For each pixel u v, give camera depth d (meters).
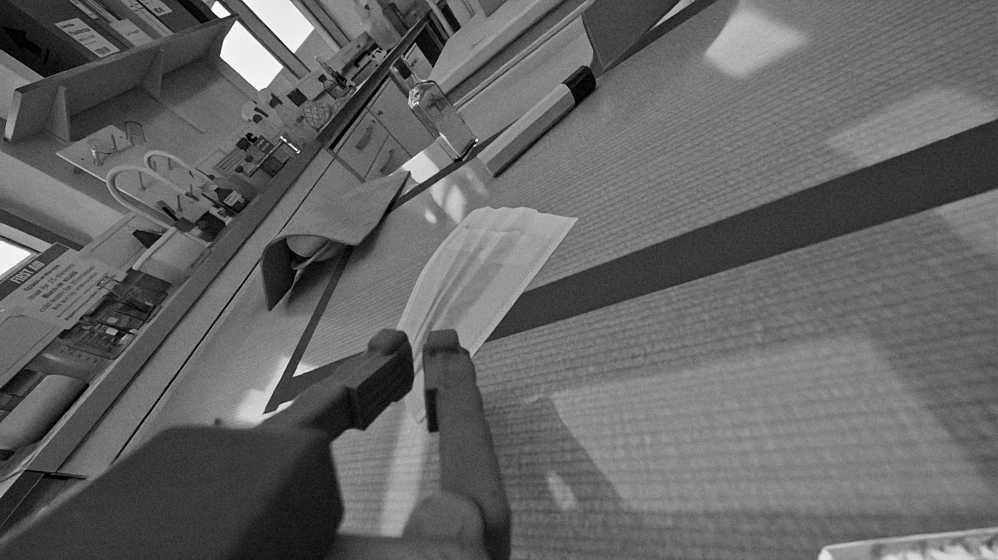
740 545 0.098
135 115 1.422
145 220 1.279
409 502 0.175
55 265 1.042
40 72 1.163
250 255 0.934
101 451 0.589
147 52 1.310
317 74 2.446
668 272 0.164
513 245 0.253
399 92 2.131
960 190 0.115
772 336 0.123
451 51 0.873
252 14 2.616
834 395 0.104
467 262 0.262
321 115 1.571
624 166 0.232
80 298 1.062
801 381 0.111
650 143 0.229
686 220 0.175
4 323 0.926
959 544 0.077
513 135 0.325
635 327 0.157
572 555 0.121
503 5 0.799
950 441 0.087
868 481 0.091
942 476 0.084
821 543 0.089
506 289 0.228
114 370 0.630
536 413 0.162
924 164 0.126
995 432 0.083
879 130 0.143
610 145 0.256
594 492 0.128
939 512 0.081
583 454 0.138
